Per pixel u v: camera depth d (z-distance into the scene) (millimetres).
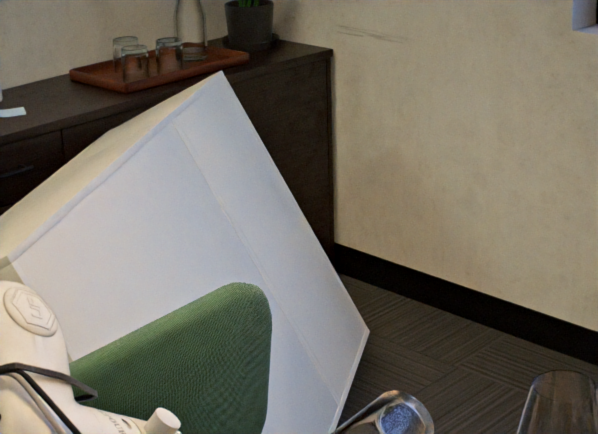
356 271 3476
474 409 2723
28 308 674
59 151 2645
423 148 3135
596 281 2832
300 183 3301
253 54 3207
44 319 679
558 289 2930
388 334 3125
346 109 3309
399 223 3287
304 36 3346
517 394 2782
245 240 2346
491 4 2820
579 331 2913
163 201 2089
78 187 1896
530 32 2759
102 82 2878
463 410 2721
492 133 2942
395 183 3252
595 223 2784
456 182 3083
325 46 3295
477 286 3136
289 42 3351
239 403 1475
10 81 2945
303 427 2229
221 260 2208
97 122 2707
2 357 640
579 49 2668
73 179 2077
